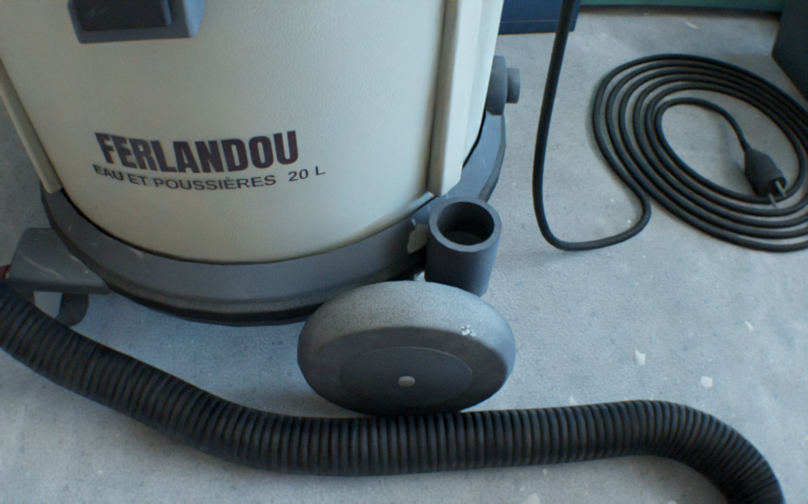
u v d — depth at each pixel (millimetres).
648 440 424
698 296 538
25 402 471
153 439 458
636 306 533
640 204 604
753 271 555
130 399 420
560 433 423
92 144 344
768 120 690
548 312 529
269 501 433
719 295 539
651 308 531
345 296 386
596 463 449
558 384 489
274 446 417
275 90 308
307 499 434
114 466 444
